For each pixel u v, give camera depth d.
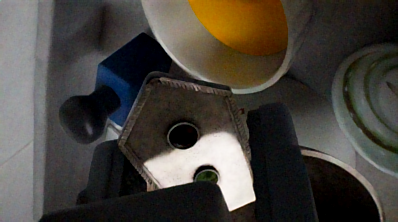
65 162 0.620
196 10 0.412
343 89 0.383
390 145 0.393
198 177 0.170
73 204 0.708
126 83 0.454
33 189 0.628
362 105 0.391
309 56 0.410
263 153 0.153
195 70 0.400
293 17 0.331
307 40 0.403
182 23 0.409
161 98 0.159
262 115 0.164
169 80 0.157
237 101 0.417
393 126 0.388
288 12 0.329
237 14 0.393
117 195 0.156
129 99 0.463
